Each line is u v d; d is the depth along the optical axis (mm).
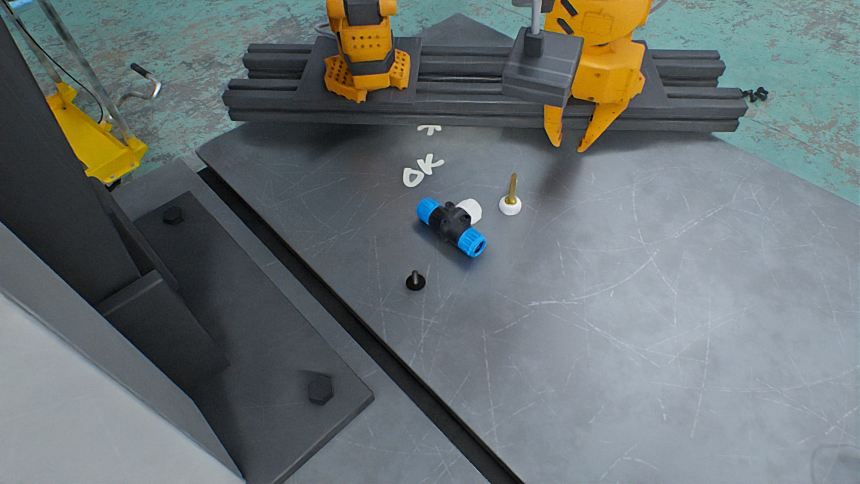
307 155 613
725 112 603
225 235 515
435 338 454
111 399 224
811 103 1623
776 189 564
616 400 415
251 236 533
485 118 629
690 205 551
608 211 547
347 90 598
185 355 376
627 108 592
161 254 500
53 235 273
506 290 485
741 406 410
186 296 468
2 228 224
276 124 653
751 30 1913
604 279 491
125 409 233
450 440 428
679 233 526
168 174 596
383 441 398
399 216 548
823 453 386
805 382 422
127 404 232
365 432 402
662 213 544
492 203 558
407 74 618
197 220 528
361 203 561
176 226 523
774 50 1823
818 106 1613
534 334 455
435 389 424
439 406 446
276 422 393
